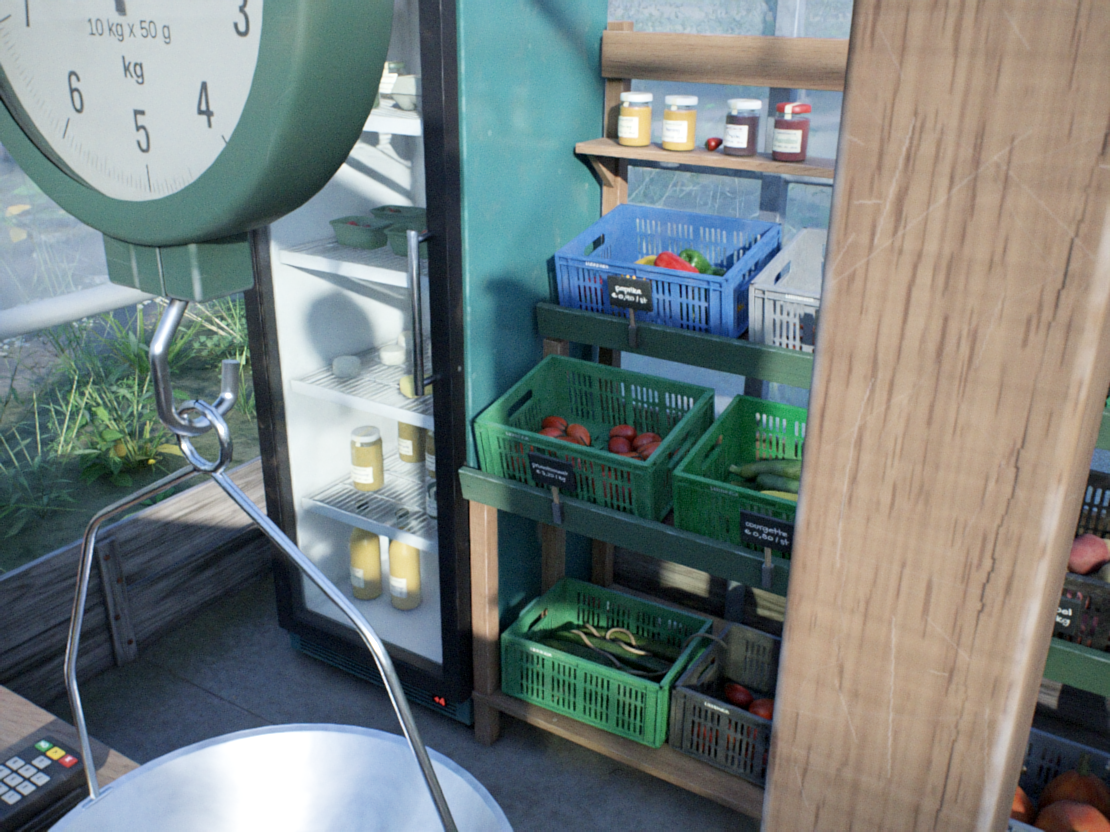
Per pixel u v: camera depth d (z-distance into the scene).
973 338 0.170
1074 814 1.862
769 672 2.414
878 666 0.199
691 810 2.317
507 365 2.325
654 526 1.985
